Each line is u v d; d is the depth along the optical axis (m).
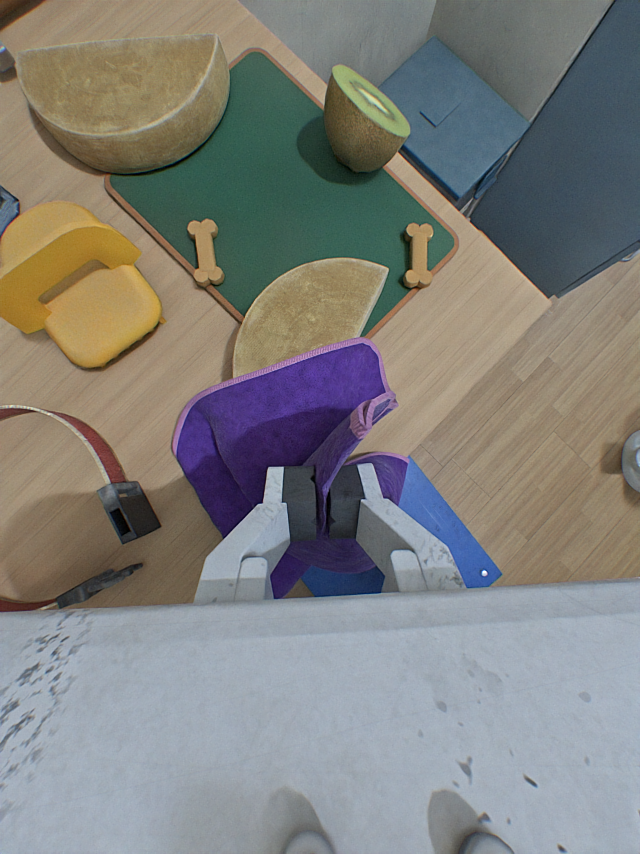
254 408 0.178
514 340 0.223
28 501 0.206
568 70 0.600
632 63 0.537
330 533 0.091
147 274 0.216
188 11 0.226
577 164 0.696
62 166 0.217
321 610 0.050
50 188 0.216
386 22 0.587
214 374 0.214
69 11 0.222
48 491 0.207
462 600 0.052
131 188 0.213
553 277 0.929
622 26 0.516
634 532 1.022
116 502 0.179
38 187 0.216
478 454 1.014
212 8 0.226
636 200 0.668
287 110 0.220
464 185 0.653
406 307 0.221
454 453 1.011
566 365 1.038
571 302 1.049
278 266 0.215
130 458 0.210
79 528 0.206
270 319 0.184
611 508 1.022
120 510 0.188
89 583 0.182
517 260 0.973
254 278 0.214
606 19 0.522
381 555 0.082
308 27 0.486
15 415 0.206
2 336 0.210
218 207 0.215
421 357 0.220
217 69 0.193
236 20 0.227
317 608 0.051
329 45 0.536
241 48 0.226
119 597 0.205
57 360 0.211
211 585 0.061
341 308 0.185
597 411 1.035
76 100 0.188
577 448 1.027
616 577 1.013
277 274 0.214
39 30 0.221
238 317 0.212
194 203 0.215
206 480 0.202
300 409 0.176
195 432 0.203
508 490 1.012
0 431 0.207
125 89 0.187
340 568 0.162
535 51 0.589
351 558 0.138
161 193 0.214
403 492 0.986
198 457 0.203
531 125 0.704
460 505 1.004
